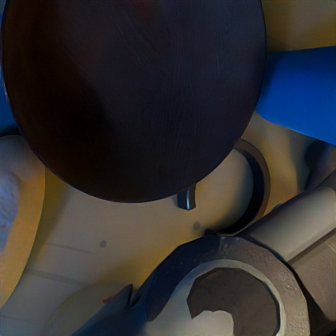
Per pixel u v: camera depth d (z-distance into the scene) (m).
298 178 0.639
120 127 0.543
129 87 0.545
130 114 0.548
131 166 0.526
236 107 0.545
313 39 0.629
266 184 0.605
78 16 0.518
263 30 0.537
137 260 0.569
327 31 0.636
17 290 0.523
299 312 0.113
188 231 0.589
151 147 0.540
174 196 0.578
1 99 0.500
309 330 0.112
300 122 0.560
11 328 0.524
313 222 0.122
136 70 0.546
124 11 0.535
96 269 0.552
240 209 0.612
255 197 0.611
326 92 0.518
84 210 0.542
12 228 0.465
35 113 0.494
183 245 0.113
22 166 0.481
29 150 0.490
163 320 0.107
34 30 0.503
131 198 0.501
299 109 0.552
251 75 0.544
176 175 0.527
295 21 0.617
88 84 0.528
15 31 0.478
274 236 0.121
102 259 0.554
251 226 0.125
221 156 0.533
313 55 0.556
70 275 0.542
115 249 0.558
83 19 0.520
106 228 0.552
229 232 0.595
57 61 0.515
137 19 0.541
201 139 0.543
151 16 0.547
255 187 0.612
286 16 0.612
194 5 0.547
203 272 0.111
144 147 0.539
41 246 0.528
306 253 0.119
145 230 0.569
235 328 0.108
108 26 0.531
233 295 0.110
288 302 0.113
